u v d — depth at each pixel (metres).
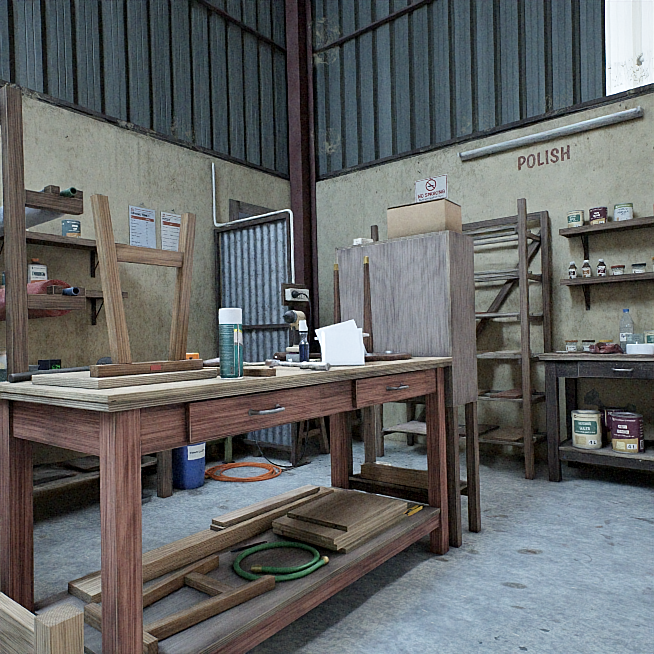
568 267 3.760
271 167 5.089
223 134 4.634
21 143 1.624
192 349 4.189
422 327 2.429
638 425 3.098
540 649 1.591
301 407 1.562
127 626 1.128
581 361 3.208
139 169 3.868
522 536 2.454
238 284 4.236
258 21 5.030
